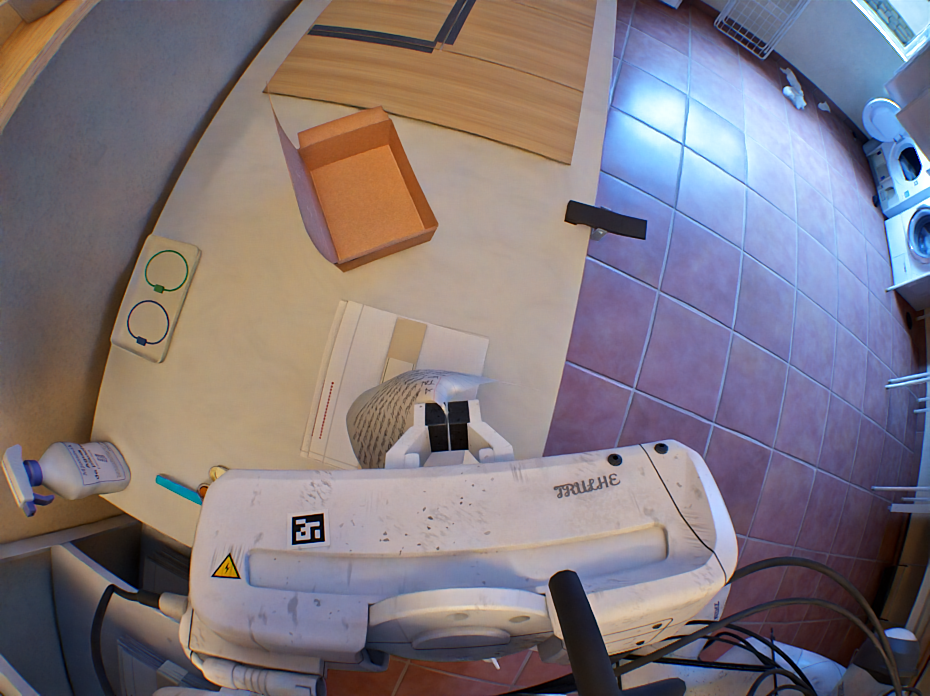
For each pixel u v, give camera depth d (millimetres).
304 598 113
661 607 99
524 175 712
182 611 112
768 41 2051
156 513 535
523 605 105
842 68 1836
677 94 1923
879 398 1794
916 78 778
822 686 221
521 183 708
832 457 1662
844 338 1806
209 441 572
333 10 732
